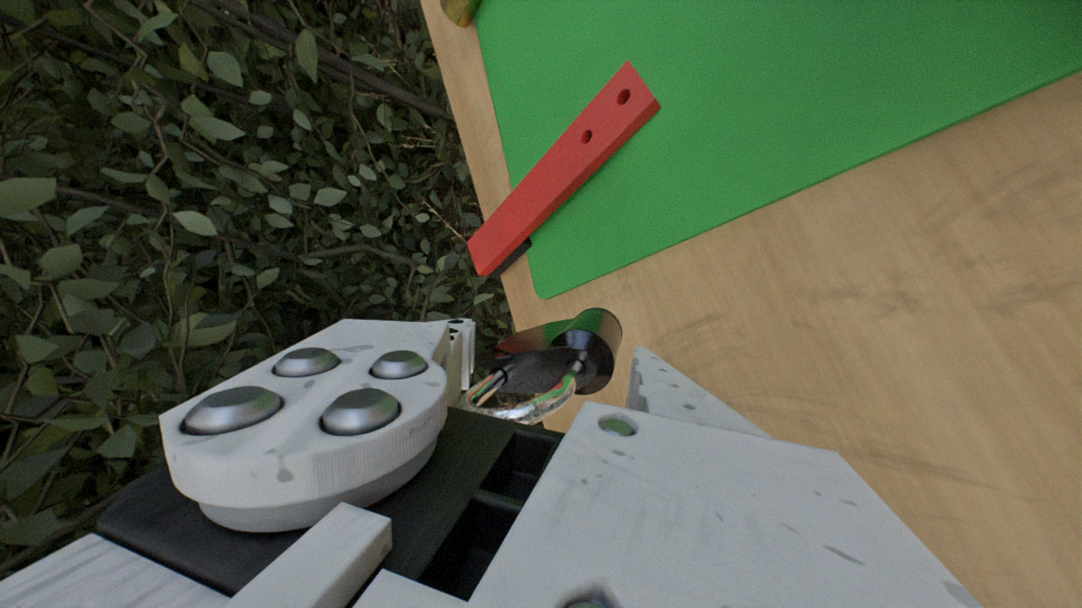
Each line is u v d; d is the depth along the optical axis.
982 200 0.094
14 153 0.669
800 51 0.117
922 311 0.103
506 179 0.245
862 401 0.114
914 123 0.099
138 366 0.419
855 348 0.114
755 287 0.134
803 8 0.116
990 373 0.095
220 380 0.477
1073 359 0.085
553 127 0.203
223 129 0.632
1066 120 0.084
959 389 0.099
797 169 0.119
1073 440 0.086
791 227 0.125
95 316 0.359
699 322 0.151
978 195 0.094
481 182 0.268
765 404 0.134
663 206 0.156
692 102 0.144
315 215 1.555
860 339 0.113
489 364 0.105
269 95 1.028
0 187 0.312
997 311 0.093
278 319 1.345
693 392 0.064
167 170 1.986
